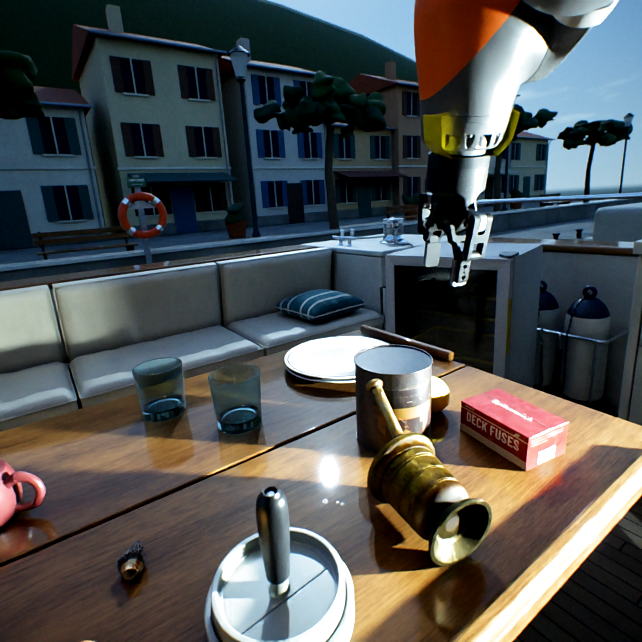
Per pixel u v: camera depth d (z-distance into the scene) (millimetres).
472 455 580
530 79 465
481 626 334
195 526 478
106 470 591
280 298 2423
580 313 1833
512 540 437
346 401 750
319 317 2079
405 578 400
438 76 445
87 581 414
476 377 817
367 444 603
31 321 1721
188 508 506
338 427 666
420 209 606
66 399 1462
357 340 1002
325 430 659
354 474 553
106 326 1904
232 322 2256
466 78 432
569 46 419
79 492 547
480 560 416
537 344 2028
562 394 2127
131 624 370
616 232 3836
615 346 1944
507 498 496
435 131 472
